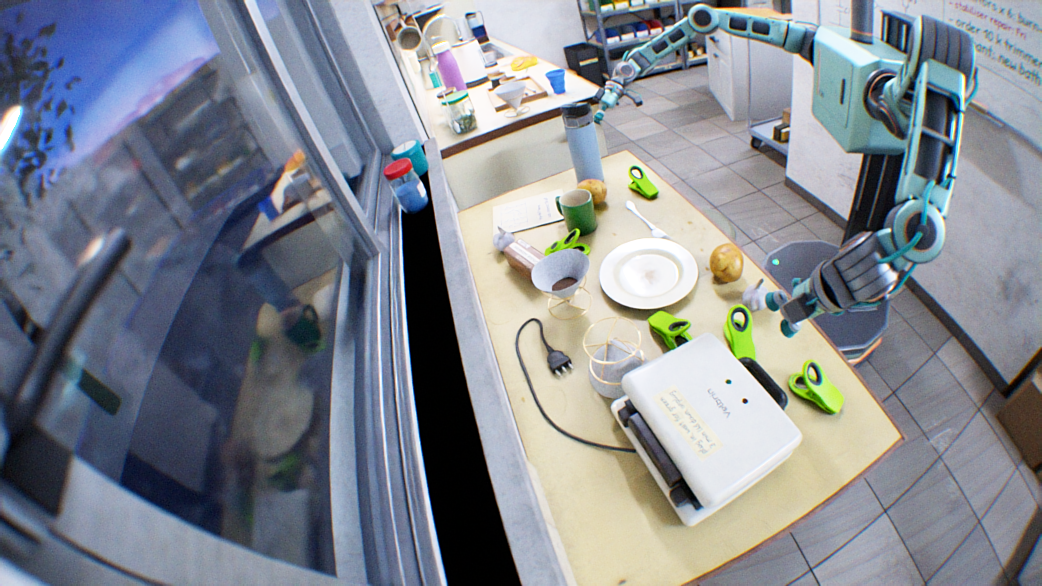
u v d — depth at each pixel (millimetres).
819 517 957
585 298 850
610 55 3783
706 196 2176
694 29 999
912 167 310
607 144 2863
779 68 2347
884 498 898
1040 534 412
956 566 594
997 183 737
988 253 868
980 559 548
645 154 2644
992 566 496
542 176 1423
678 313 762
